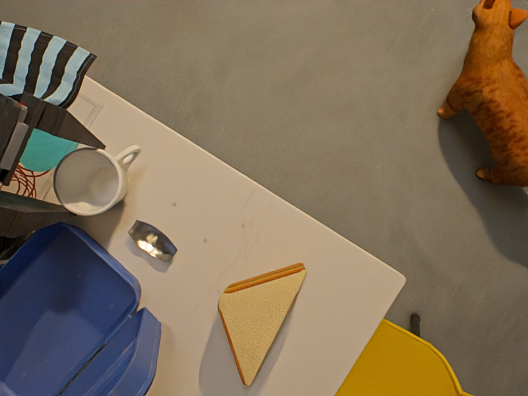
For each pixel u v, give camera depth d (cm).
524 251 124.3
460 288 124.0
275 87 125.5
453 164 124.9
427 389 76.9
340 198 124.7
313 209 124.6
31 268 51.1
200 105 125.4
